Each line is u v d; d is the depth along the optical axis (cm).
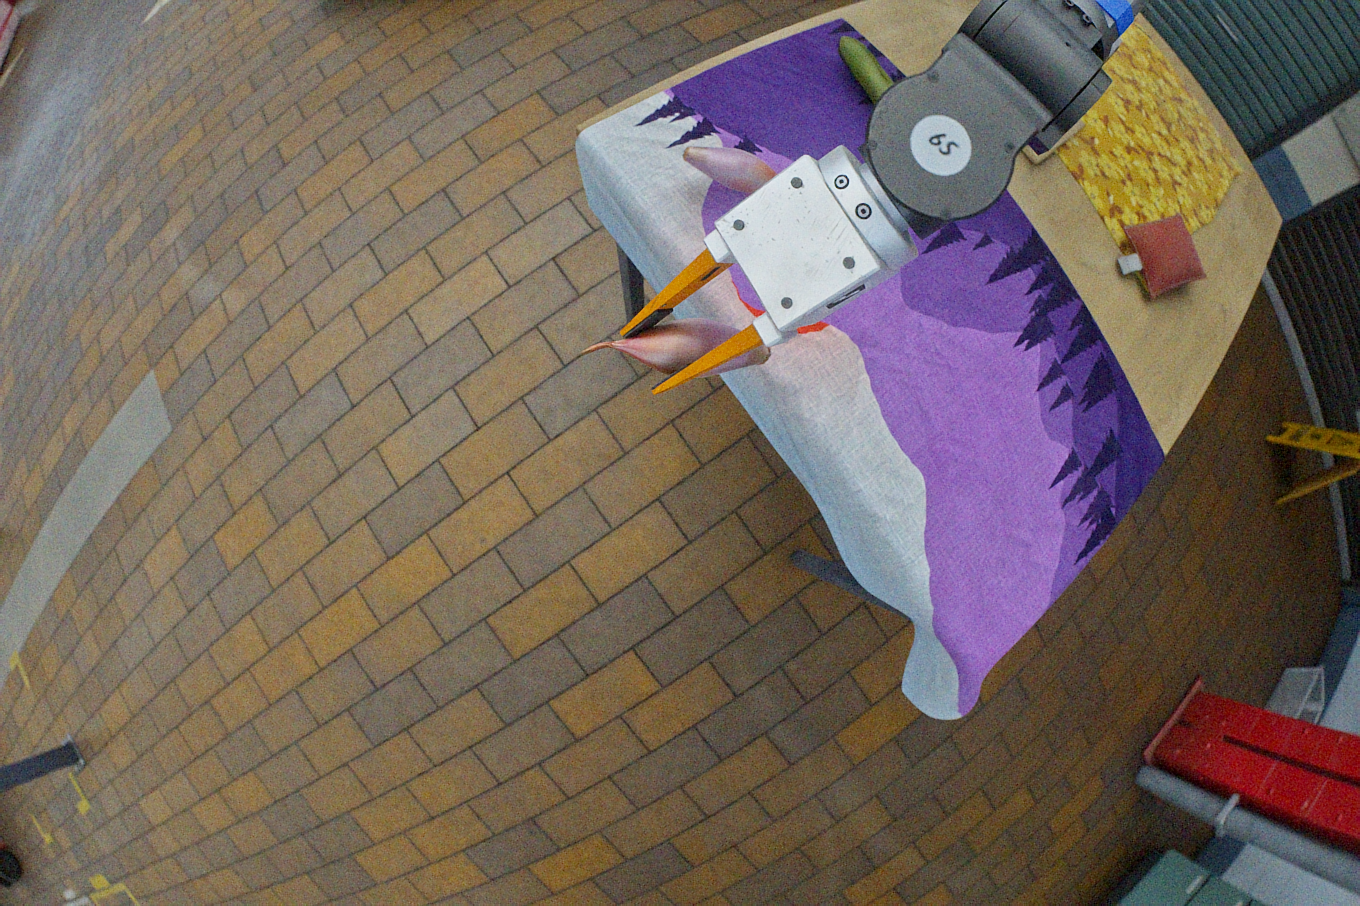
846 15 55.7
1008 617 48.4
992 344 51.3
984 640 48.0
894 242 25.0
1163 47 58.6
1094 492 49.8
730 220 28.9
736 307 51.1
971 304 51.7
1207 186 54.8
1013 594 48.7
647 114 53.5
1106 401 50.8
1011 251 52.4
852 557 60.8
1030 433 50.4
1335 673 103.4
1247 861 83.4
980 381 50.9
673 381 35.7
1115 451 50.3
